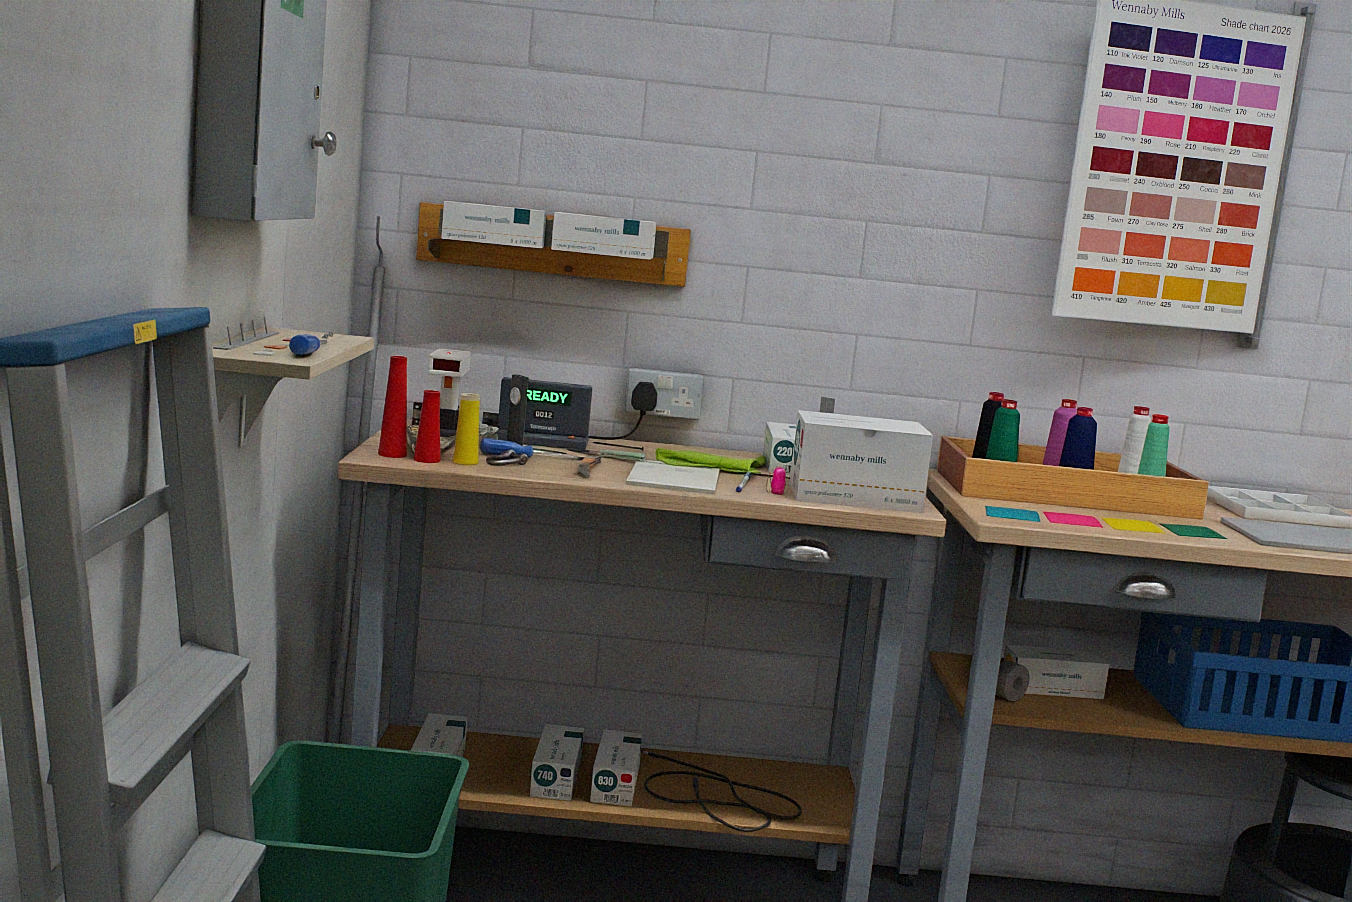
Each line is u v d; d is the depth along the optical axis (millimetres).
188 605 1710
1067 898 2872
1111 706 2542
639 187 2697
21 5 1265
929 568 2825
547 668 2858
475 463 2368
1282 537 2396
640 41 2651
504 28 2646
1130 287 2646
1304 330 2747
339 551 2815
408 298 2731
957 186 2698
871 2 2640
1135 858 2932
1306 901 2519
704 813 2510
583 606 2837
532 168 2690
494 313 2737
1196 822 2919
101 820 1306
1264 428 2781
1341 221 2712
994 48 2655
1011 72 2662
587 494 2292
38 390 1237
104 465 1563
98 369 1520
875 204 2704
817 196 2701
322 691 2799
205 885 1610
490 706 2871
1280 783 2906
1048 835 2924
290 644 2498
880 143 2685
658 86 2665
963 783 2415
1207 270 2673
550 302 2735
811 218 2709
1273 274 2729
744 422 2774
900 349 2751
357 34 2553
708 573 2826
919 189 2699
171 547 1813
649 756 2743
